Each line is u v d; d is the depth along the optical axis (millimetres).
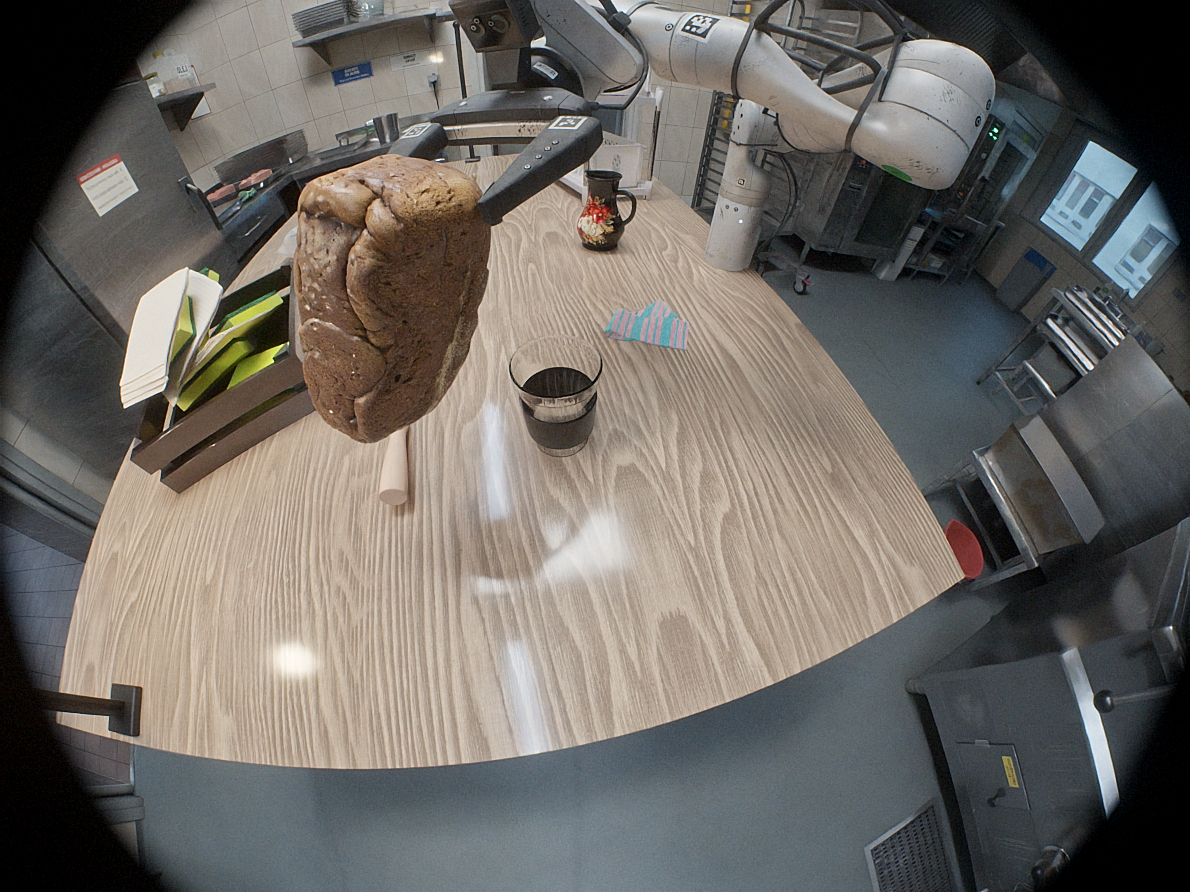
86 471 635
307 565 317
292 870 520
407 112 1560
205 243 665
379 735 242
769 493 395
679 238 737
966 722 637
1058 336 1272
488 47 148
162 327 282
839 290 2295
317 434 407
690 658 299
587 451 413
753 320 576
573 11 143
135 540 292
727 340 539
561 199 847
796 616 320
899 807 704
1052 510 764
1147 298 1378
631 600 327
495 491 380
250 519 335
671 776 818
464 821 713
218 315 452
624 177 813
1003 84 1396
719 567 347
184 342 309
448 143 202
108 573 258
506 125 183
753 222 577
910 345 2015
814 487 402
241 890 423
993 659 616
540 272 620
